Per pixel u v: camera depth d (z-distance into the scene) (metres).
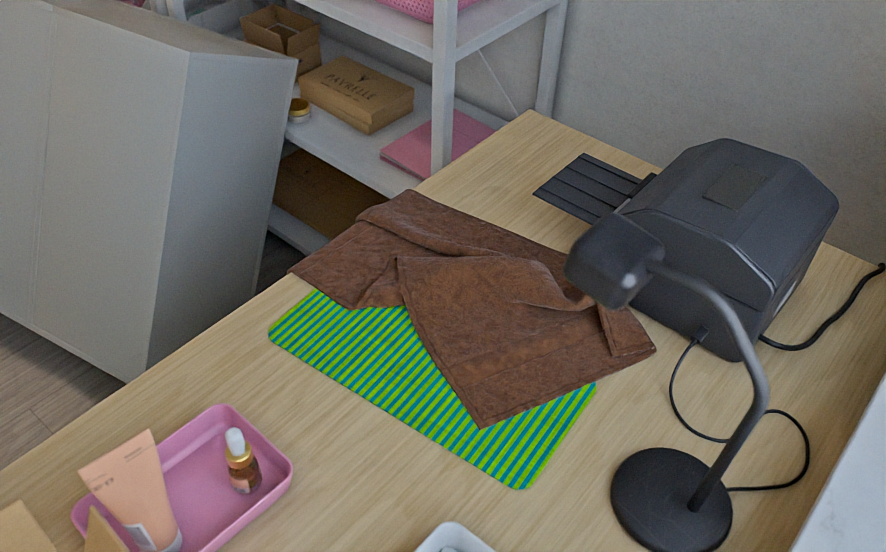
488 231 0.998
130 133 1.560
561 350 0.852
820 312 0.914
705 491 0.673
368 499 0.721
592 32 1.603
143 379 0.815
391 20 1.432
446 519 0.708
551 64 1.665
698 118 1.546
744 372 0.844
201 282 1.742
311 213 2.150
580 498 0.728
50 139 1.665
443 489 0.731
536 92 1.791
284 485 0.703
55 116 1.644
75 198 1.668
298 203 2.180
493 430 0.777
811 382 0.836
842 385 0.835
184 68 1.465
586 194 0.960
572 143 1.156
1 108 1.713
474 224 1.007
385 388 0.812
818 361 0.858
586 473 0.747
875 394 0.704
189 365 0.830
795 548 0.592
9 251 1.801
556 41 1.630
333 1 1.484
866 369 0.852
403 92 1.850
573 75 1.694
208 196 1.654
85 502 0.684
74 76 1.596
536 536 0.699
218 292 1.814
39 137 1.677
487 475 0.743
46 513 0.702
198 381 0.815
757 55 1.397
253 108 1.679
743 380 0.836
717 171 0.858
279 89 1.736
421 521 0.706
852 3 1.248
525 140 1.158
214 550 0.670
